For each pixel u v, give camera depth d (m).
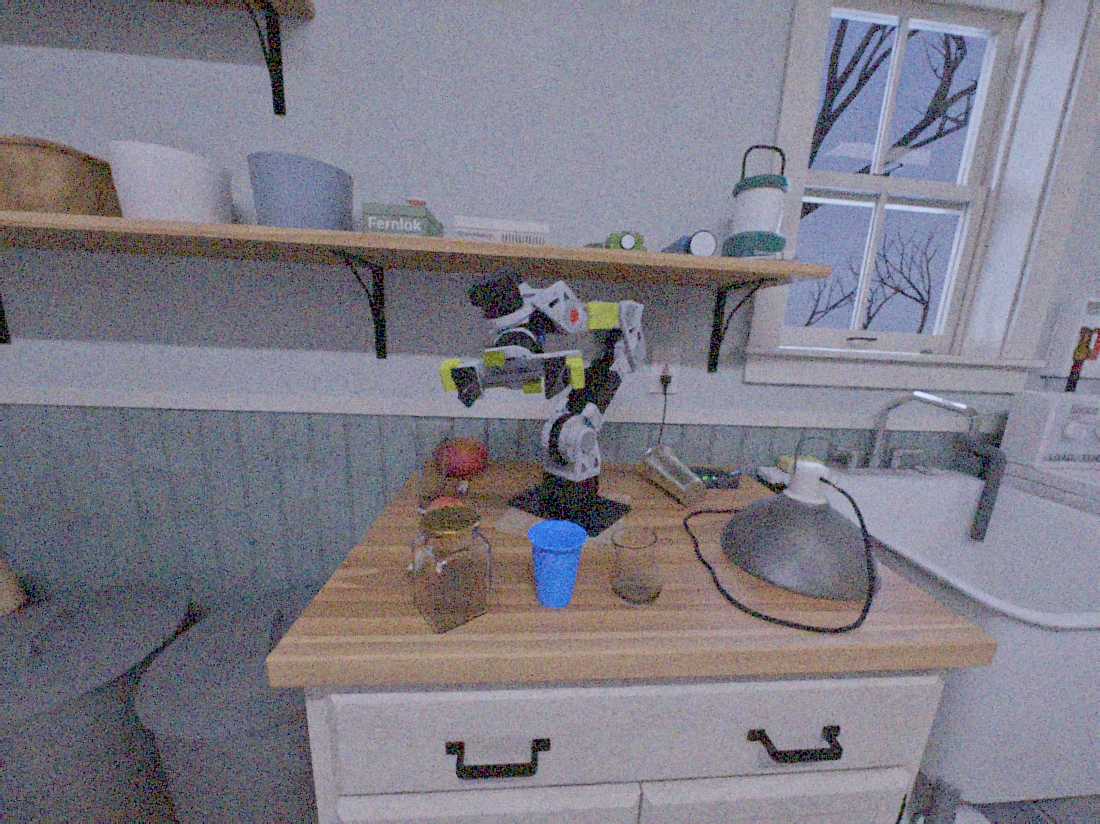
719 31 0.843
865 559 0.536
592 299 0.940
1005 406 1.087
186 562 0.998
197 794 0.627
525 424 0.989
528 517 0.667
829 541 0.534
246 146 0.819
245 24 0.776
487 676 0.408
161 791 0.782
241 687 0.657
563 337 0.953
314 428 0.950
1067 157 0.941
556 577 0.462
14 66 0.759
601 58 0.837
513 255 0.672
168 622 0.797
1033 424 0.962
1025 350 1.038
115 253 0.841
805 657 0.436
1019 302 1.014
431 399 0.958
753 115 0.883
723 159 0.898
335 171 0.697
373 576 0.519
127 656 0.712
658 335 0.970
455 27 0.805
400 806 0.469
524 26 0.814
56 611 0.746
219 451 0.944
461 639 0.422
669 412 1.005
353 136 0.831
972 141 1.084
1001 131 1.055
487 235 0.723
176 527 0.975
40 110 0.777
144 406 0.902
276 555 1.010
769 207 0.774
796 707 0.476
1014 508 0.953
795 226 0.925
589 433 0.648
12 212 0.600
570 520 0.644
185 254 0.821
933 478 1.025
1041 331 1.049
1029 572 0.915
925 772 0.625
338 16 0.785
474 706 0.439
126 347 0.880
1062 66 0.932
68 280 0.844
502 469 0.938
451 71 0.820
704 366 0.995
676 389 0.996
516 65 0.827
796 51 0.848
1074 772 0.586
